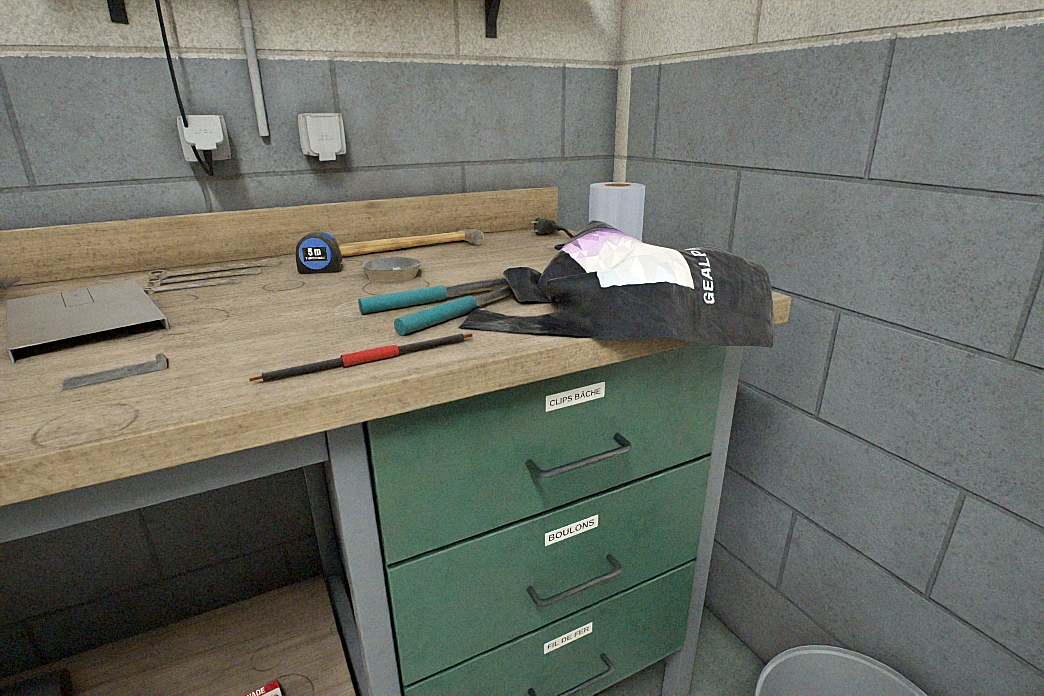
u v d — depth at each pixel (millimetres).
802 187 977
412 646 759
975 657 858
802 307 1022
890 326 886
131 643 1153
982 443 798
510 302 813
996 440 782
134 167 976
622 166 1397
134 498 540
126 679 1077
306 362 621
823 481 1051
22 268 926
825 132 920
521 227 1332
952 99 751
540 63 1250
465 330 708
